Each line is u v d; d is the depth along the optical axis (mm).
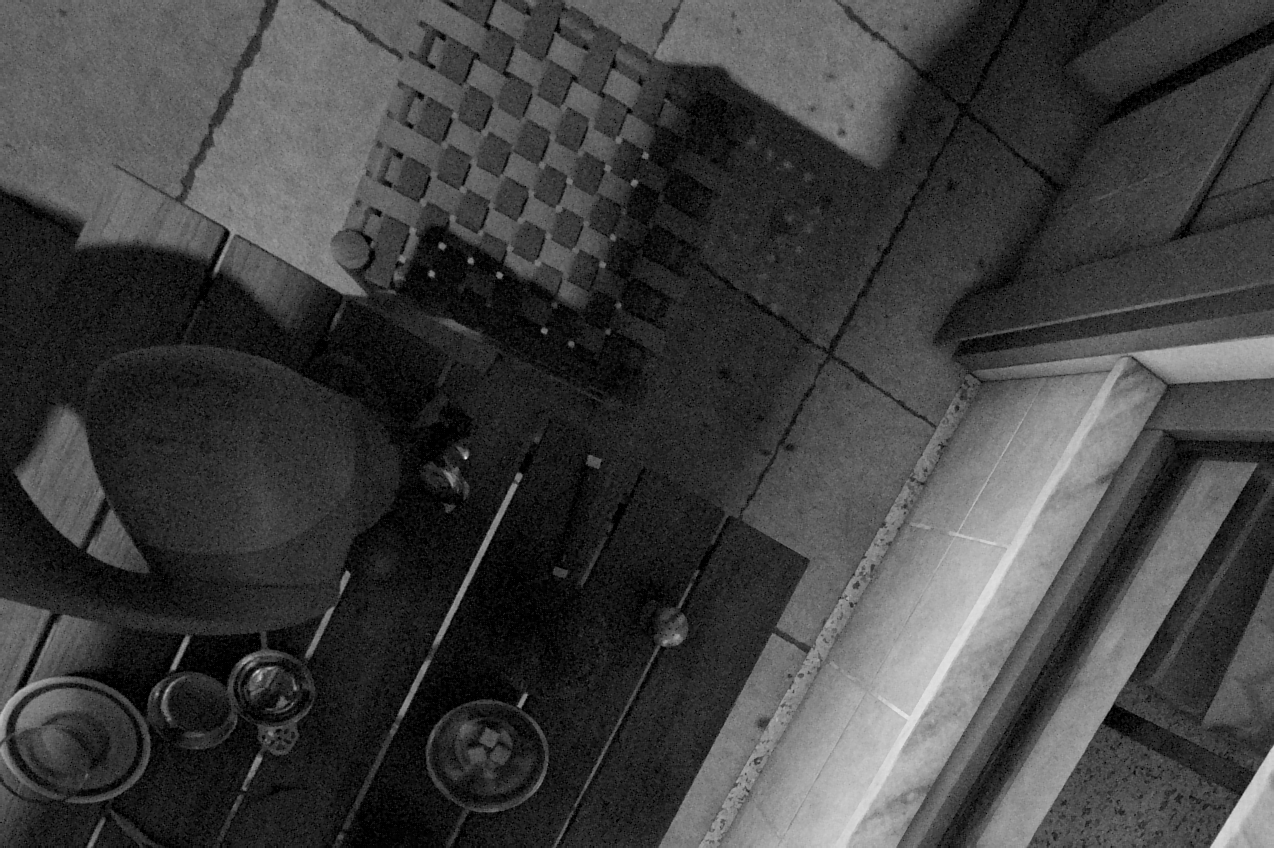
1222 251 1111
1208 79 1488
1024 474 1540
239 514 642
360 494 715
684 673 1122
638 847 1157
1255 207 1259
